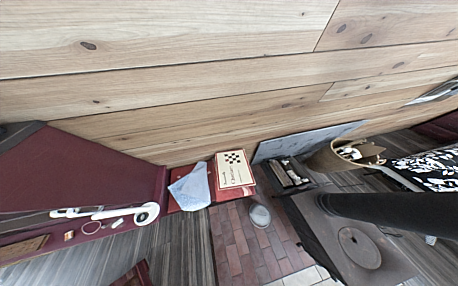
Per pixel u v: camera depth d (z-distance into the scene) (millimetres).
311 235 692
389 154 1599
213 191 800
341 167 1077
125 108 362
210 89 374
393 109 961
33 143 309
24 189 274
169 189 819
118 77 283
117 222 590
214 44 269
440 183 855
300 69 388
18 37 195
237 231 1045
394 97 760
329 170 1233
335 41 332
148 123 443
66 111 327
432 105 1126
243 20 244
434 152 1013
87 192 387
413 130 1927
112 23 206
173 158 788
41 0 171
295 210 796
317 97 554
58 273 905
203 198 758
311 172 1446
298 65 372
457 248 928
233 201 1227
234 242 993
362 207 468
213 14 226
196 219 1131
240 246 973
